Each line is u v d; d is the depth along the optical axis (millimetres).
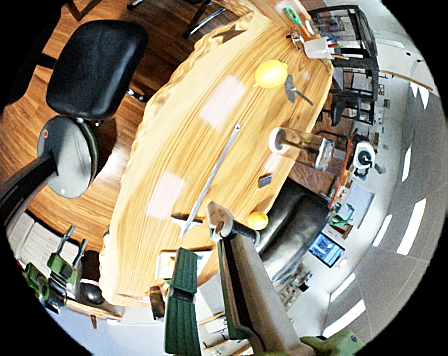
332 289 2336
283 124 345
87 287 360
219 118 249
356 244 2646
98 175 703
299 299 1961
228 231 66
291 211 535
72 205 594
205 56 186
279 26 211
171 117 205
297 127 385
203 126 239
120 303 288
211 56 190
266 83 226
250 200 389
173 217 267
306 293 2264
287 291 2104
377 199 2602
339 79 690
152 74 673
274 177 409
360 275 1445
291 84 306
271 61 196
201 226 331
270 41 224
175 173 245
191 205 290
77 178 442
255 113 285
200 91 211
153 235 267
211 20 637
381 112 1903
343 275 2372
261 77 220
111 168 751
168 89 186
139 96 621
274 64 193
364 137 1214
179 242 315
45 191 374
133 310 646
